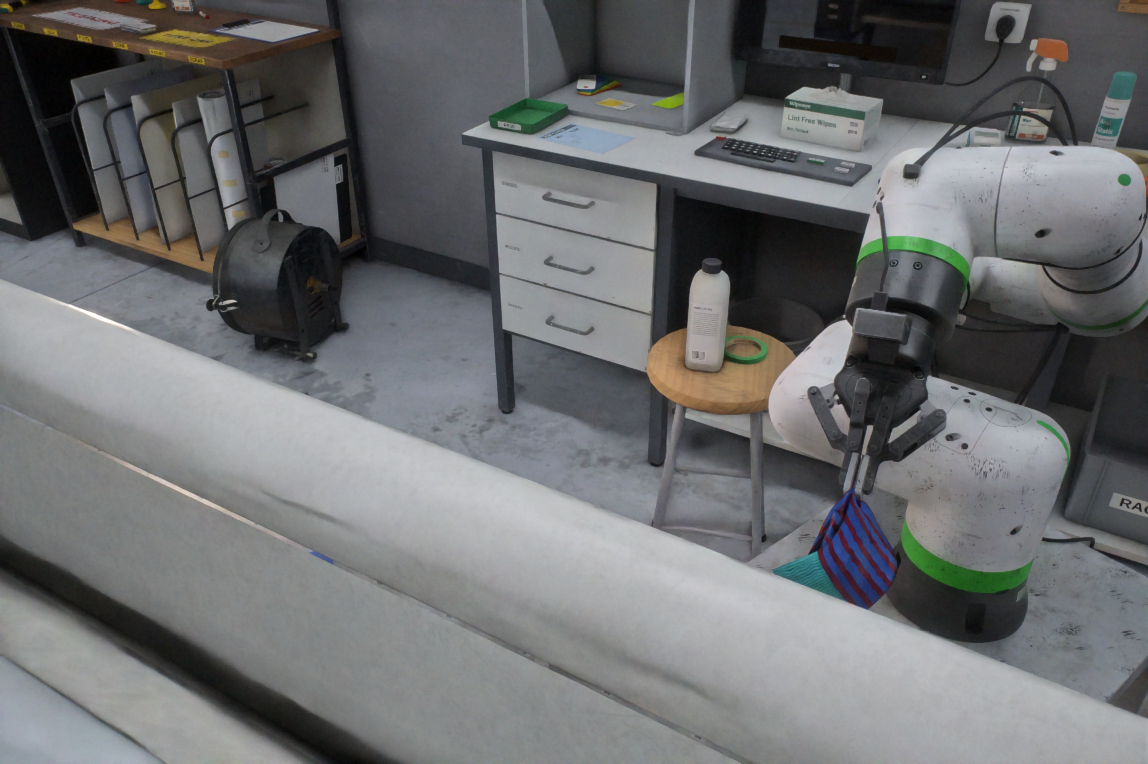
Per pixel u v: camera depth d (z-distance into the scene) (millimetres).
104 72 3677
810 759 439
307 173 3449
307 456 584
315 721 645
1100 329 1165
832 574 841
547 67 2639
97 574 739
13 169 3903
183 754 572
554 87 2699
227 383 643
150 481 668
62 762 455
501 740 556
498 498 538
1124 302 1067
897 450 829
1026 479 911
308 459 582
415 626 568
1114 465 2103
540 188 2419
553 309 2596
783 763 451
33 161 3963
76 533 738
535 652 520
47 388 689
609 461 2720
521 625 511
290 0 3464
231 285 3035
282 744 632
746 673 451
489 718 556
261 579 633
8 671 522
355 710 620
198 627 688
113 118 3571
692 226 2465
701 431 2842
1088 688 968
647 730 496
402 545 543
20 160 3917
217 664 688
